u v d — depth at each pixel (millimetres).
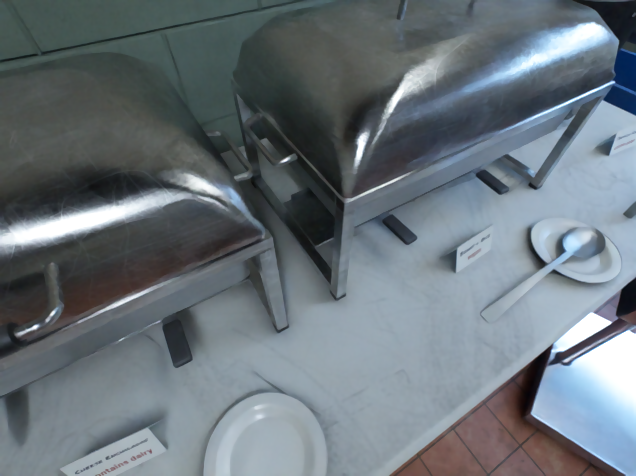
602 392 1110
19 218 253
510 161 787
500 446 1089
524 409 1144
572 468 1052
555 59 466
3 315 267
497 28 454
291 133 457
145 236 292
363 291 601
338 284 545
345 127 371
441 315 572
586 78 525
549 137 887
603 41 503
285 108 454
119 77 373
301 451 445
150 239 296
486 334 552
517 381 1214
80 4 545
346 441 457
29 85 353
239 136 869
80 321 303
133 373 512
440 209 726
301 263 638
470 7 499
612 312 1383
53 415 476
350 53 407
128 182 279
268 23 486
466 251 610
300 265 635
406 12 486
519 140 595
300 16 485
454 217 711
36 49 554
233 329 556
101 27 578
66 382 504
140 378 507
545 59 458
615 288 607
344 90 376
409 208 727
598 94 572
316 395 493
